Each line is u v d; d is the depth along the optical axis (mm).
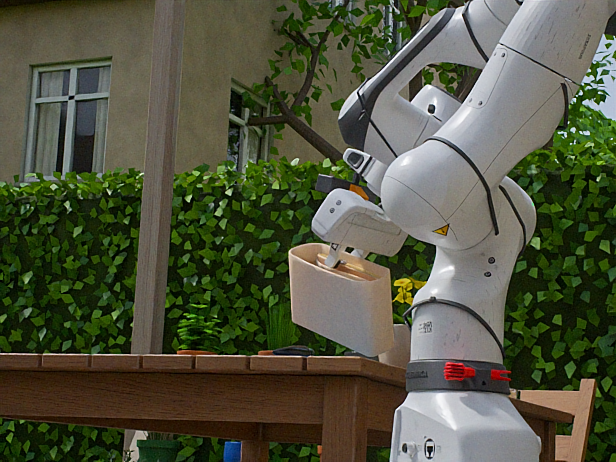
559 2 1578
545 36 1578
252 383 1879
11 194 5135
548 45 1577
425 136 1941
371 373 1791
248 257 4612
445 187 1553
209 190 4771
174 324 4751
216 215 4760
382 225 2115
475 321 1586
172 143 4276
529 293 4181
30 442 4919
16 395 2030
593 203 4181
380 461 4281
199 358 1852
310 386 1843
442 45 1848
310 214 4599
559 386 4121
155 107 4273
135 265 4868
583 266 4158
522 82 1585
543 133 1609
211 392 1901
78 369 1958
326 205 2039
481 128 1591
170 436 4069
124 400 1955
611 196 4161
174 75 4303
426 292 1619
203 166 4775
